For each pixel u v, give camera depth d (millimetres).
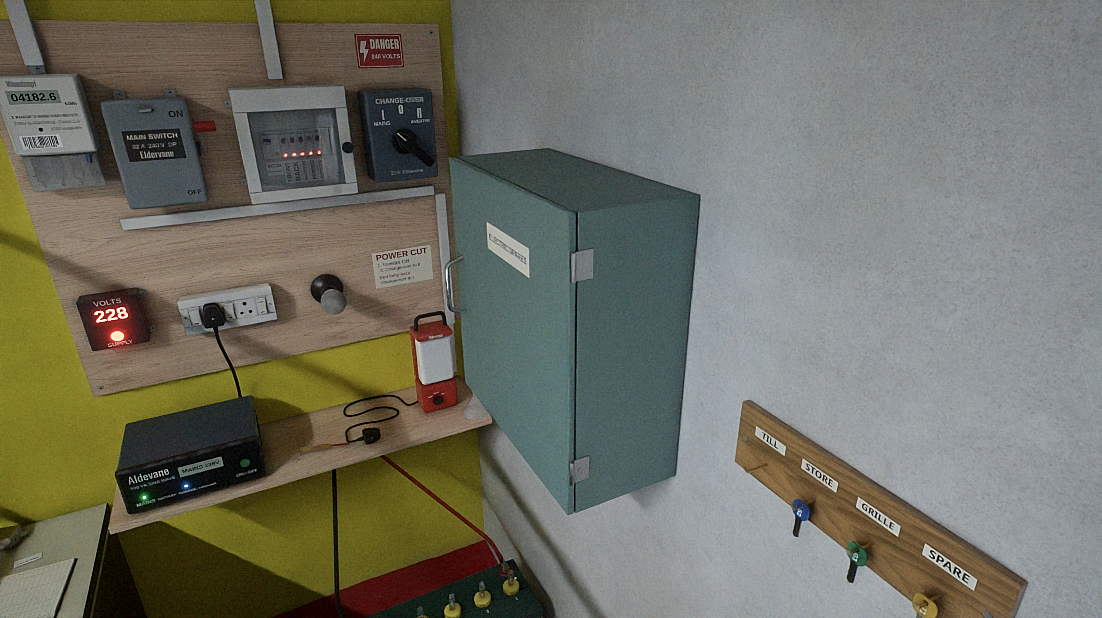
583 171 991
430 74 1554
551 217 797
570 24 1057
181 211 1409
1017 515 552
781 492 791
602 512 1305
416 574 2121
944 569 609
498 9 1297
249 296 1500
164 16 1290
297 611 1950
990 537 577
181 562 1719
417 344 1648
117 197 1345
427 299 1763
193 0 1303
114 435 1526
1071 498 512
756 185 749
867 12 587
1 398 1393
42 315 1373
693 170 846
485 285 1074
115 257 1382
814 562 783
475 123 1535
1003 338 534
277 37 1378
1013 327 525
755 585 896
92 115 1278
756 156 741
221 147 1401
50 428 1458
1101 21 439
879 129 597
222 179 1424
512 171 996
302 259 1567
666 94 867
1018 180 501
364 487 1905
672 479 1039
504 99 1355
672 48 838
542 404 944
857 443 689
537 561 1740
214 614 1821
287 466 1515
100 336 1382
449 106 1621
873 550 680
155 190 1297
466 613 1609
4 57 1190
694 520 1003
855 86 611
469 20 1446
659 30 855
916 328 602
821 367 713
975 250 540
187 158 1303
